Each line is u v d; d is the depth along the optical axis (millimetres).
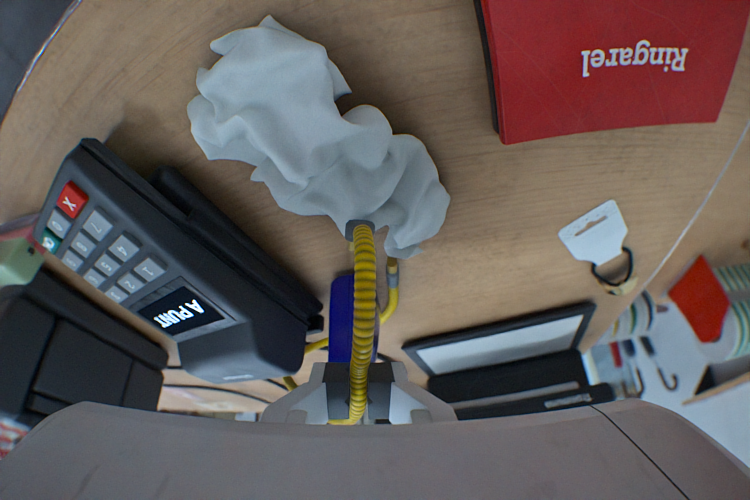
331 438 62
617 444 51
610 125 74
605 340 390
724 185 197
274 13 64
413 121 101
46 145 88
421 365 313
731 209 221
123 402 240
